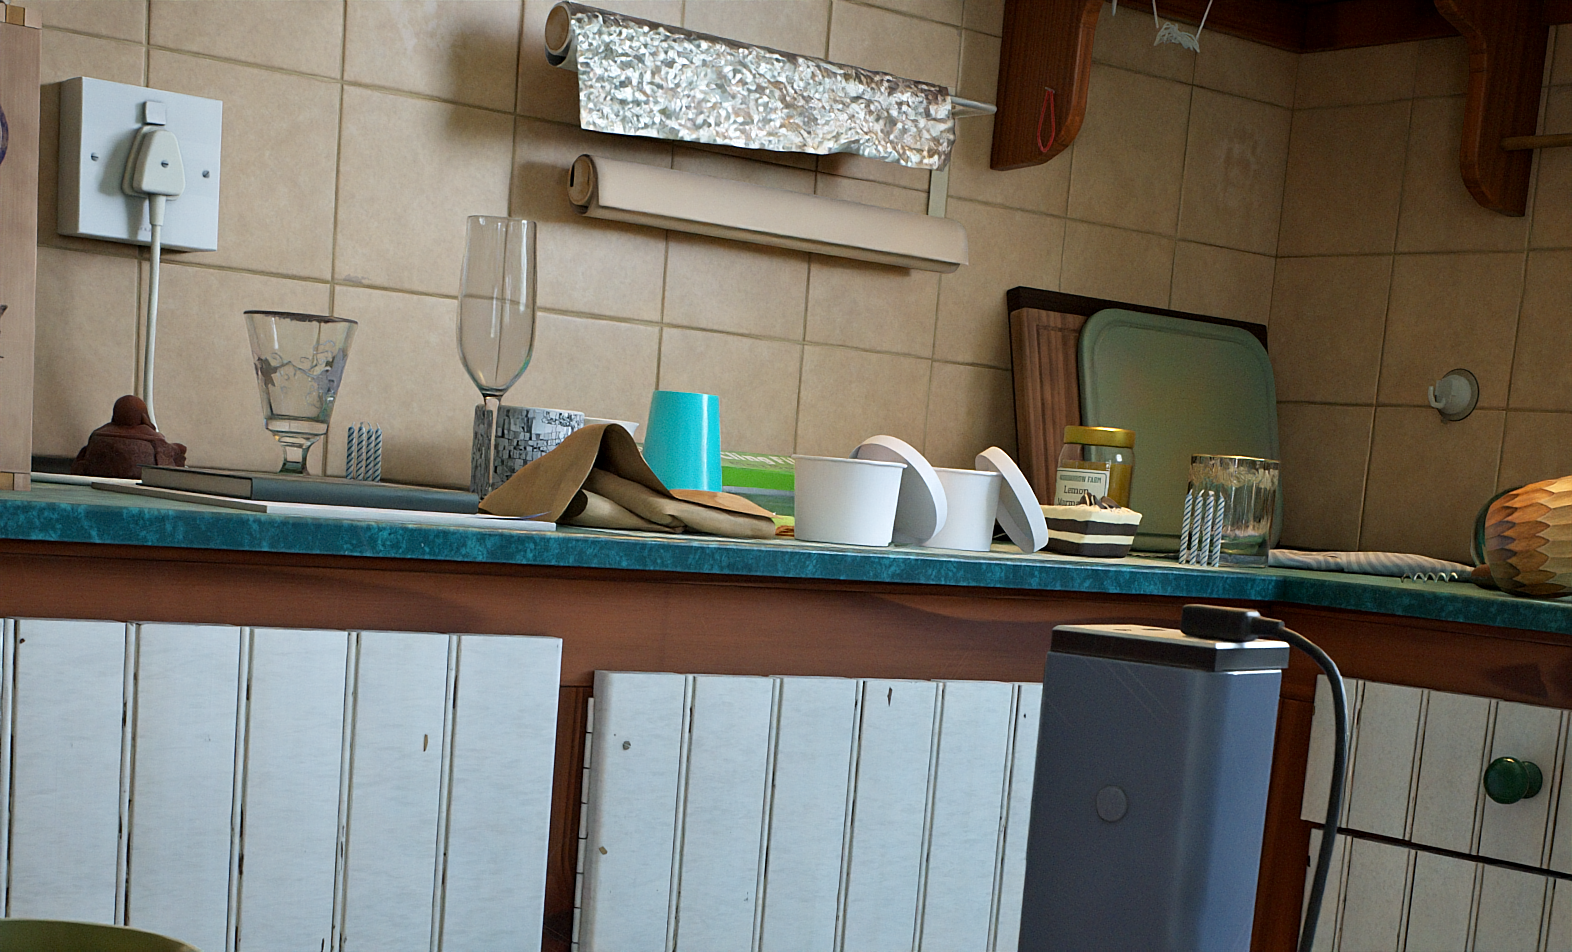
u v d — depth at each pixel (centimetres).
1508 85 241.6
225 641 144.2
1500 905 186.5
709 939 170.8
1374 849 196.0
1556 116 244.2
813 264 233.2
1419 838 192.4
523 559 154.2
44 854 139.7
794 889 174.0
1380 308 262.7
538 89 210.8
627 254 219.8
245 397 199.3
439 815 156.0
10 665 136.3
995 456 190.5
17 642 136.4
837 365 237.4
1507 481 250.8
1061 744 72.8
